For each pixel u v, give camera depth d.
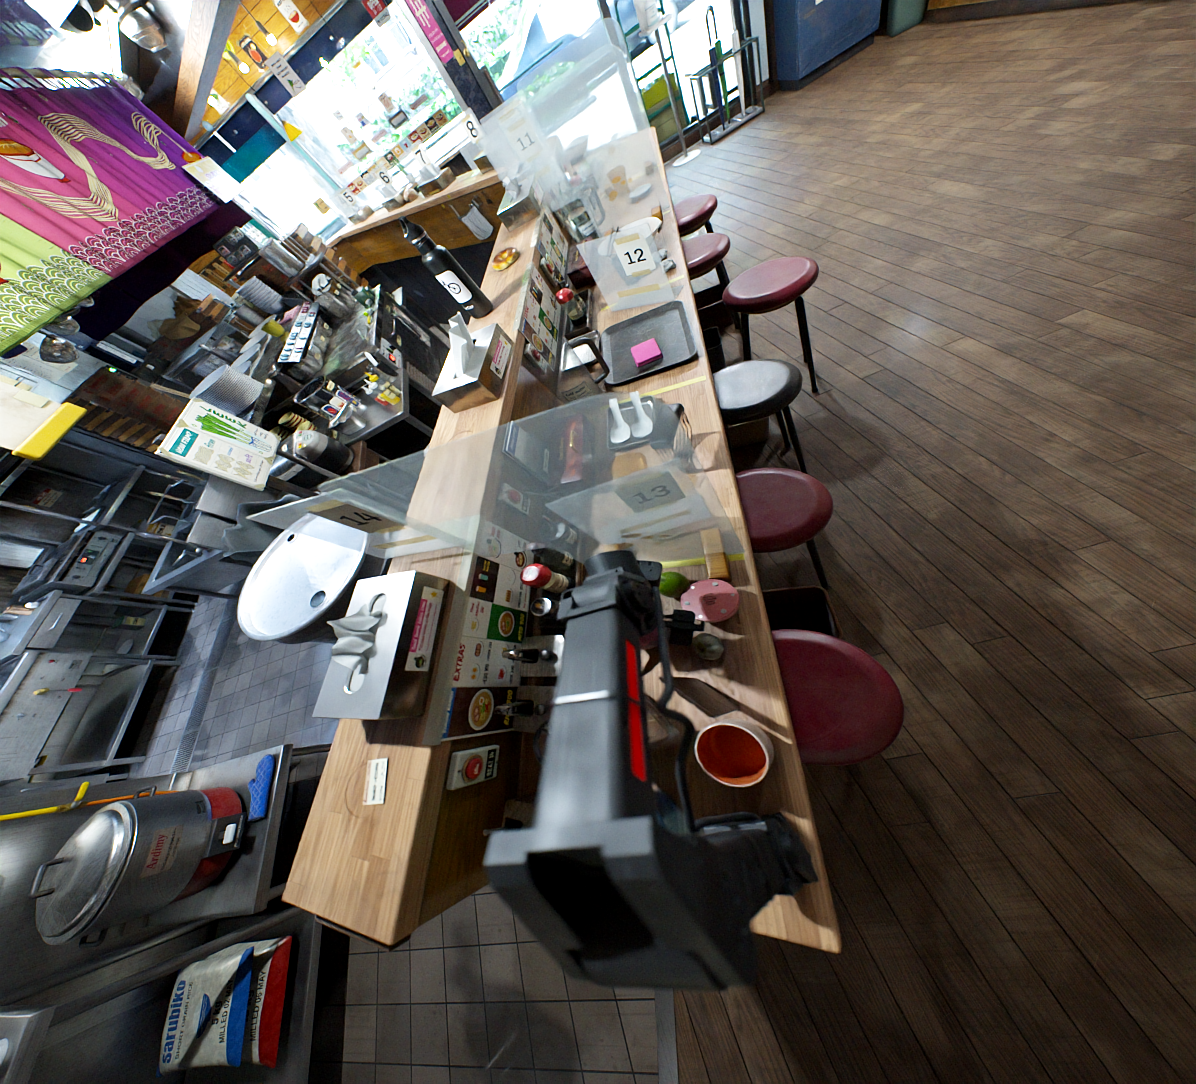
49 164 1.426
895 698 0.691
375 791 0.494
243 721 2.371
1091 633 1.031
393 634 0.527
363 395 2.267
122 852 1.159
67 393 3.387
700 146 3.672
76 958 1.261
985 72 2.385
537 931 0.185
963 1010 0.838
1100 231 1.568
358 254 3.653
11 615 2.843
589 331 1.178
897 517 1.370
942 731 1.060
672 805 0.515
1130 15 2.094
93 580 3.001
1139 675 0.961
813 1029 0.909
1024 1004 0.811
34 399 1.016
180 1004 1.255
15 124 1.398
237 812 1.416
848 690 0.718
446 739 0.511
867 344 1.780
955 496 1.325
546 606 0.662
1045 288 1.549
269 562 1.480
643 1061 0.998
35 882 1.115
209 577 2.089
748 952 0.184
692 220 1.868
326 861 0.476
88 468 3.668
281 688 2.371
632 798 0.199
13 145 1.345
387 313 2.556
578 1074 1.036
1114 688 0.968
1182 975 0.755
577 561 0.744
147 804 1.297
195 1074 1.272
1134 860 0.838
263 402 1.946
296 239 2.659
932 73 2.624
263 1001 1.220
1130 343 1.326
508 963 1.219
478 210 2.281
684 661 0.598
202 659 2.947
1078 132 1.858
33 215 1.251
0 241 1.132
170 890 1.216
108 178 1.607
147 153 1.918
